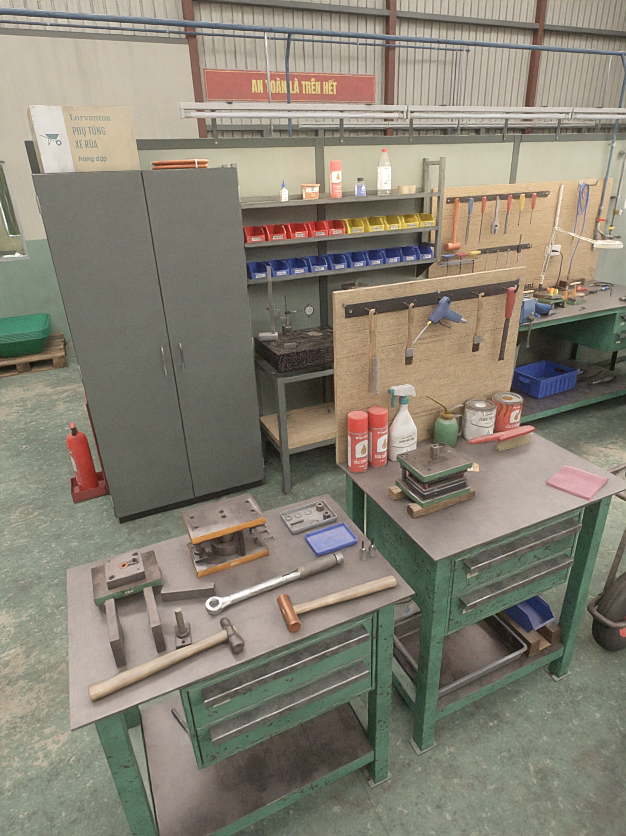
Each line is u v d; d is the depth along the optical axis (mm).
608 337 3679
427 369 1756
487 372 1880
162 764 1540
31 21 5159
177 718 1661
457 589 1455
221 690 1151
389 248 3398
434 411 1843
